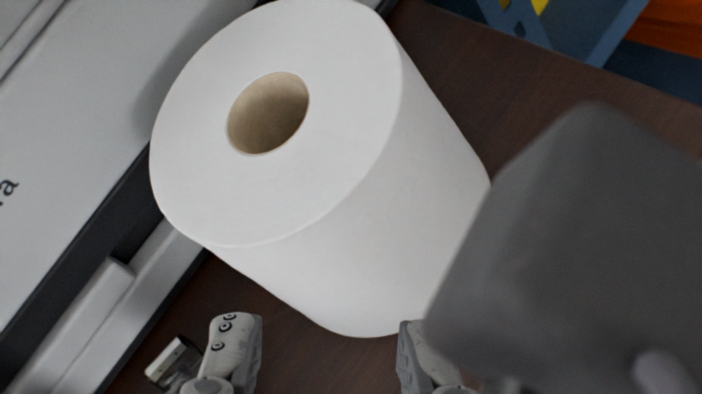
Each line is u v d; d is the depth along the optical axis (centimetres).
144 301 45.7
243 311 45.8
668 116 39.8
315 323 43.5
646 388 6.9
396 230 34.8
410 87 33.7
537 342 7.4
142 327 46.5
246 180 34.3
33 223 39.5
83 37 37.3
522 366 8.1
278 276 35.4
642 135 8.0
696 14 101.8
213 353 21.2
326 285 36.1
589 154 7.8
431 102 36.1
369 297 37.5
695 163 8.1
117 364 46.8
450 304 8.3
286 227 32.3
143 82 40.4
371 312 38.9
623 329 7.3
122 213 42.7
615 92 41.6
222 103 36.9
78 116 38.7
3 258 39.1
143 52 39.7
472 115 44.8
